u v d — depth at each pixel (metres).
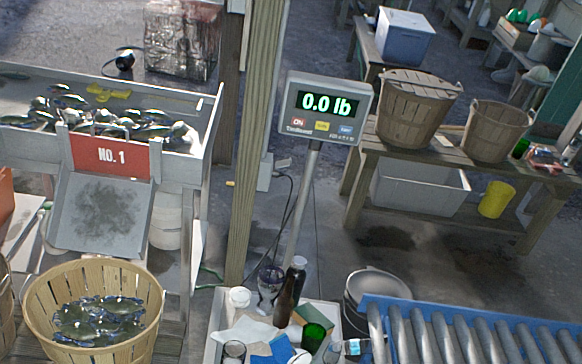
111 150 1.522
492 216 3.201
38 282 1.601
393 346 1.803
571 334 1.942
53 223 1.485
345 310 2.198
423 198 3.027
